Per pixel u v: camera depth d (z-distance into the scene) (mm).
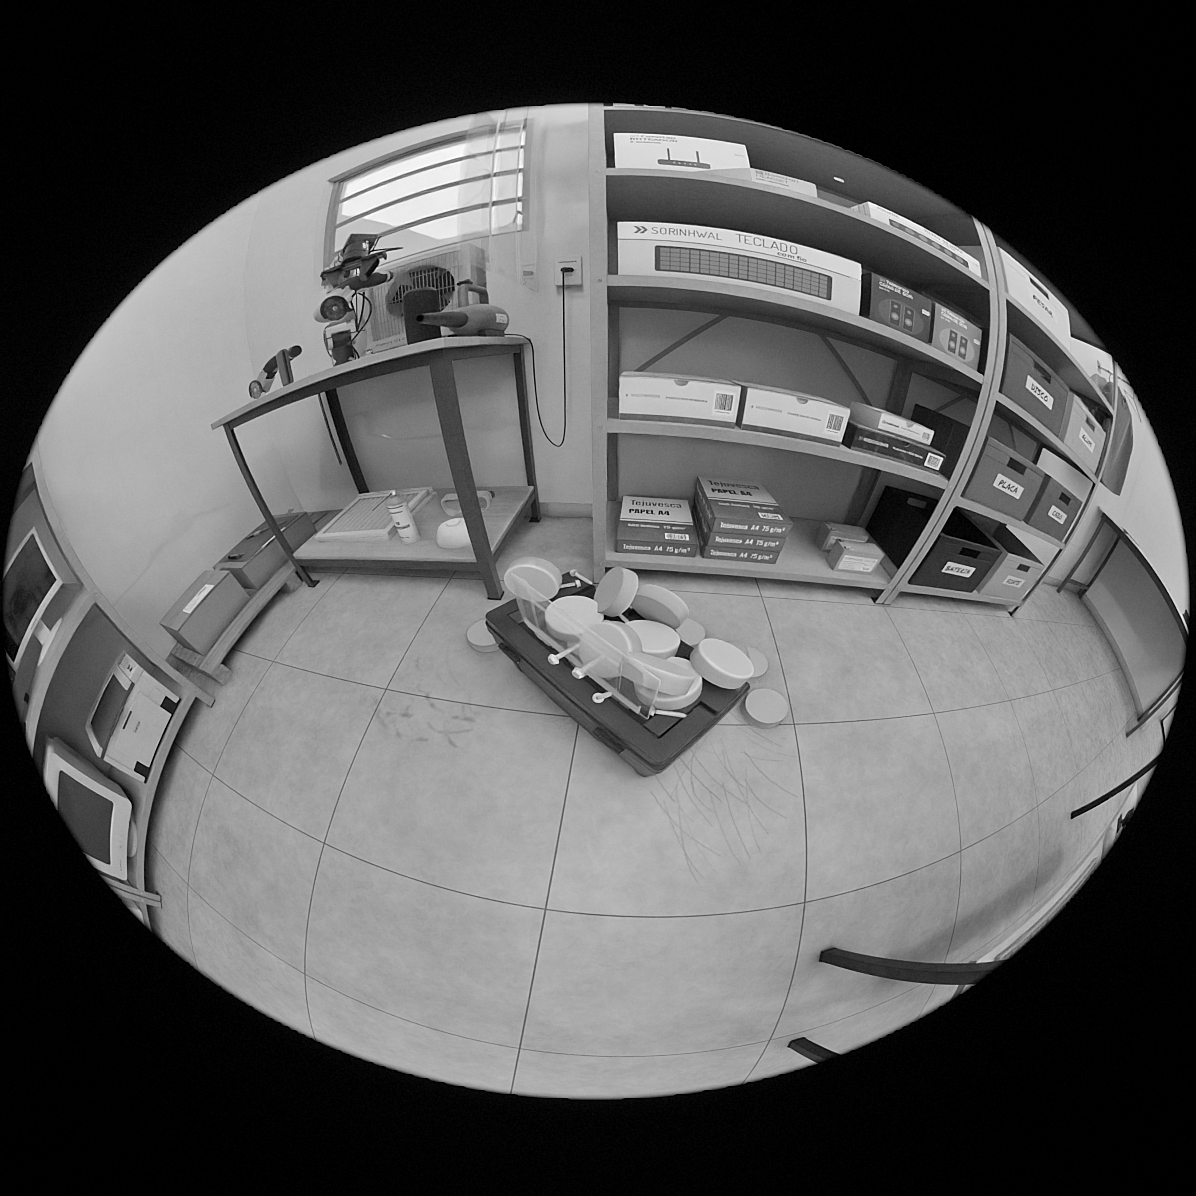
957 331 271
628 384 593
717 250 319
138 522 482
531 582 632
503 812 538
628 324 737
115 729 242
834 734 632
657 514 1041
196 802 379
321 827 453
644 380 582
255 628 870
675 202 284
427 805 535
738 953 288
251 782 487
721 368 813
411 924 327
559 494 1246
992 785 413
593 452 704
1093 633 691
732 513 855
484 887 416
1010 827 286
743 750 628
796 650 820
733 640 852
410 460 1158
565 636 600
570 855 477
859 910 301
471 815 528
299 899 297
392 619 912
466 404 978
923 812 436
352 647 830
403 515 857
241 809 422
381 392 924
